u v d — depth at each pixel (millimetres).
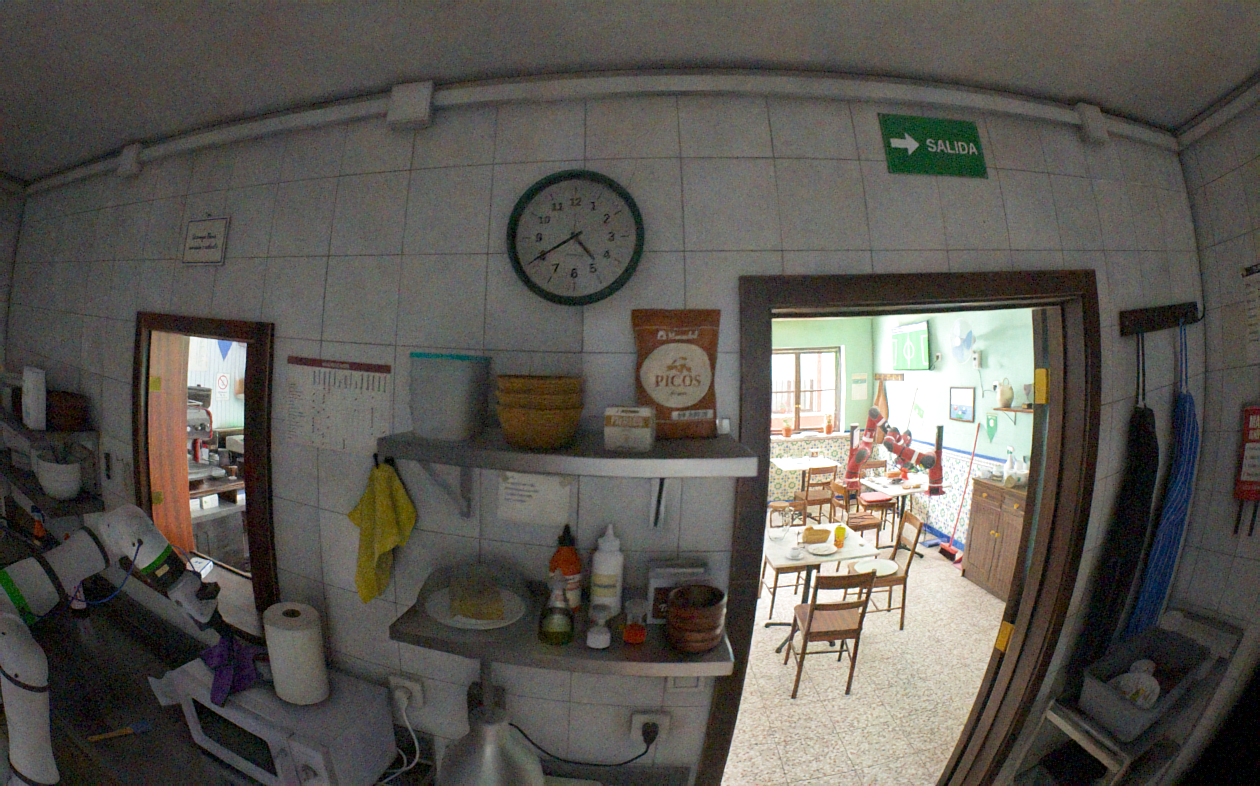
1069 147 866
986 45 787
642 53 1044
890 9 773
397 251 1118
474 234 1093
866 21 827
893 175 957
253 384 1101
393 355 1072
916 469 3624
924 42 844
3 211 1459
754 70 1059
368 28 948
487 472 988
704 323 910
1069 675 497
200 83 1081
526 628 757
